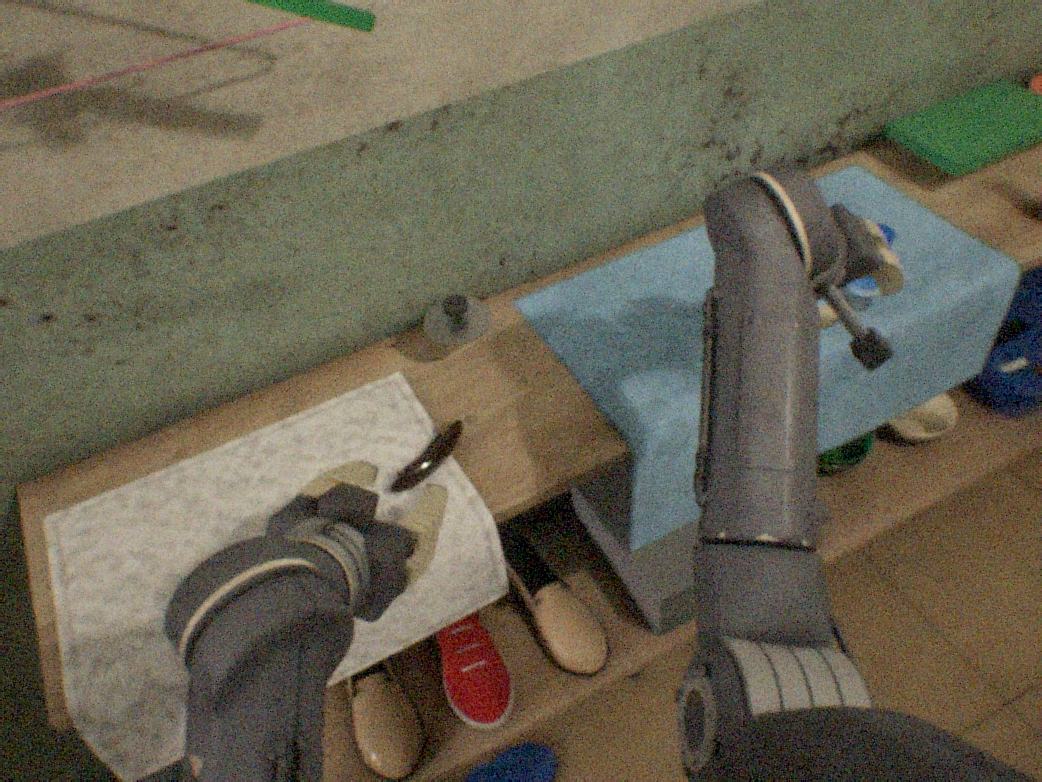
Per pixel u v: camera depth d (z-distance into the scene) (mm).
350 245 849
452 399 874
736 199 612
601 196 963
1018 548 1671
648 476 843
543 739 1491
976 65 1127
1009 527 1705
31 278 721
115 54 646
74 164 681
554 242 973
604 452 811
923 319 909
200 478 823
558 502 1313
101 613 729
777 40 941
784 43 948
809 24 948
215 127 714
